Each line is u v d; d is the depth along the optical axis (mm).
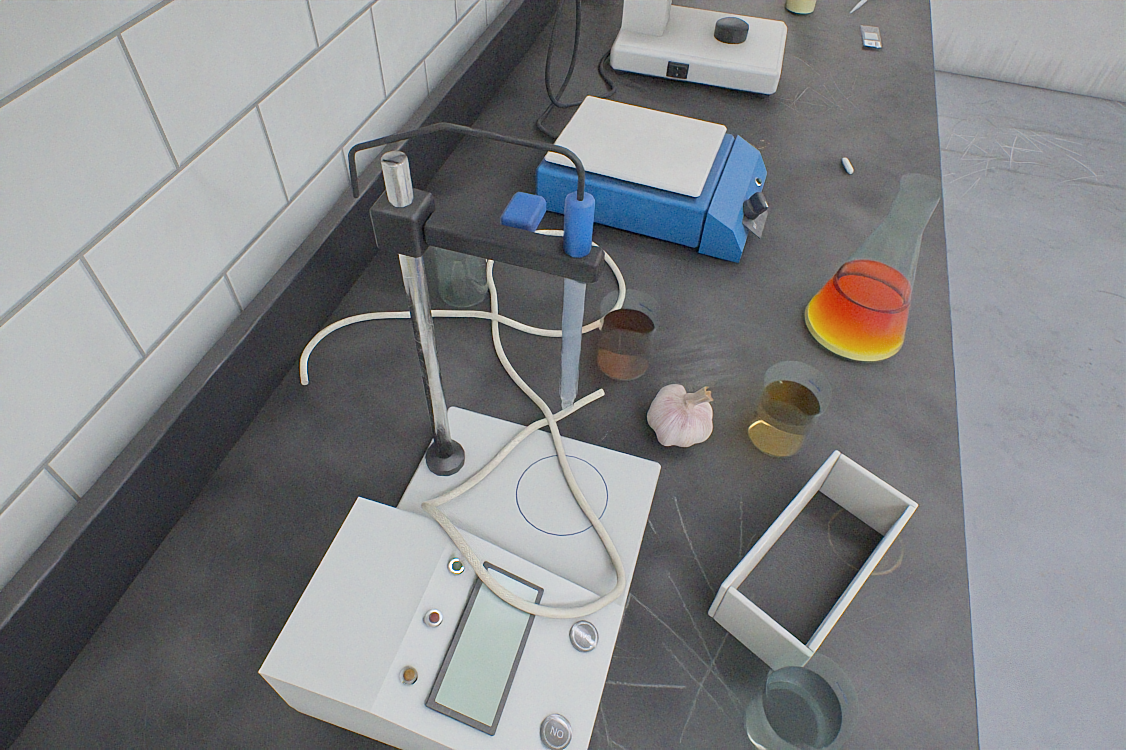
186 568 531
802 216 834
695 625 516
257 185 607
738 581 510
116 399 515
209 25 511
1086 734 1319
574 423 629
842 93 1025
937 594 538
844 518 577
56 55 407
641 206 759
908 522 577
